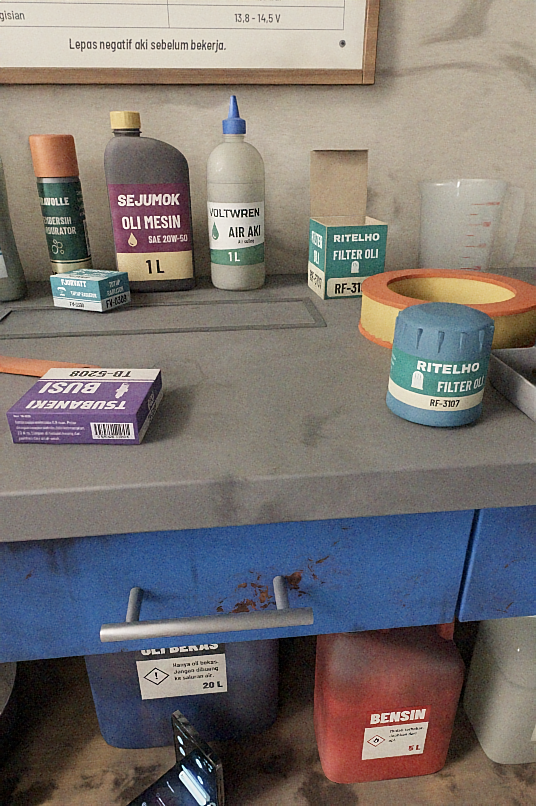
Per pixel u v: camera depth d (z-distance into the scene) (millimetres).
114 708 811
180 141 828
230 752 854
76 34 744
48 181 724
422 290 694
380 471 375
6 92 778
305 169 863
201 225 884
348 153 771
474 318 402
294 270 931
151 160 724
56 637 437
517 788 804
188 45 762
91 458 390
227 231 764
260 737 875
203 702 820
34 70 754
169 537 406
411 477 380
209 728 847
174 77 774
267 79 787
